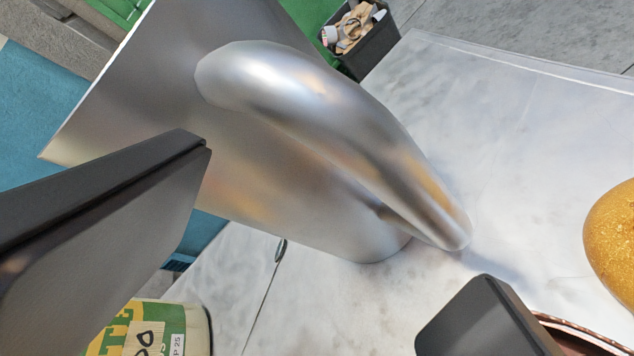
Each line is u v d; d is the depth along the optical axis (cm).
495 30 130.6
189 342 24.0
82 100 6.4
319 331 19.3
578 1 112.2
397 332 16.1
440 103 21.5
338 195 12.2
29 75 117.2
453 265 15.8
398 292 17.1
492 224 15.5
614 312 11.5
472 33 138.5
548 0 120.5
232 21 7.5
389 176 5.2
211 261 32.1
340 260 20.9
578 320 12.0
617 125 14.2
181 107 7.3
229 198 10.1
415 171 5.5
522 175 15.7
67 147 7.3
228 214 11.3
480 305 6.2
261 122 8.7
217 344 25.2
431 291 15.9
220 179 9.2
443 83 22.2
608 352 10.8
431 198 6.3
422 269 16.8
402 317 16.3
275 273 24.6
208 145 8.2
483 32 134.5
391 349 15.9
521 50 117.5
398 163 5.0
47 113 126.2
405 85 24.9
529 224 14.4
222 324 26.0
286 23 9.5
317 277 21.5
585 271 12.5
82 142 7.1
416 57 25.6
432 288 16.0
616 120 14.3
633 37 95.0
